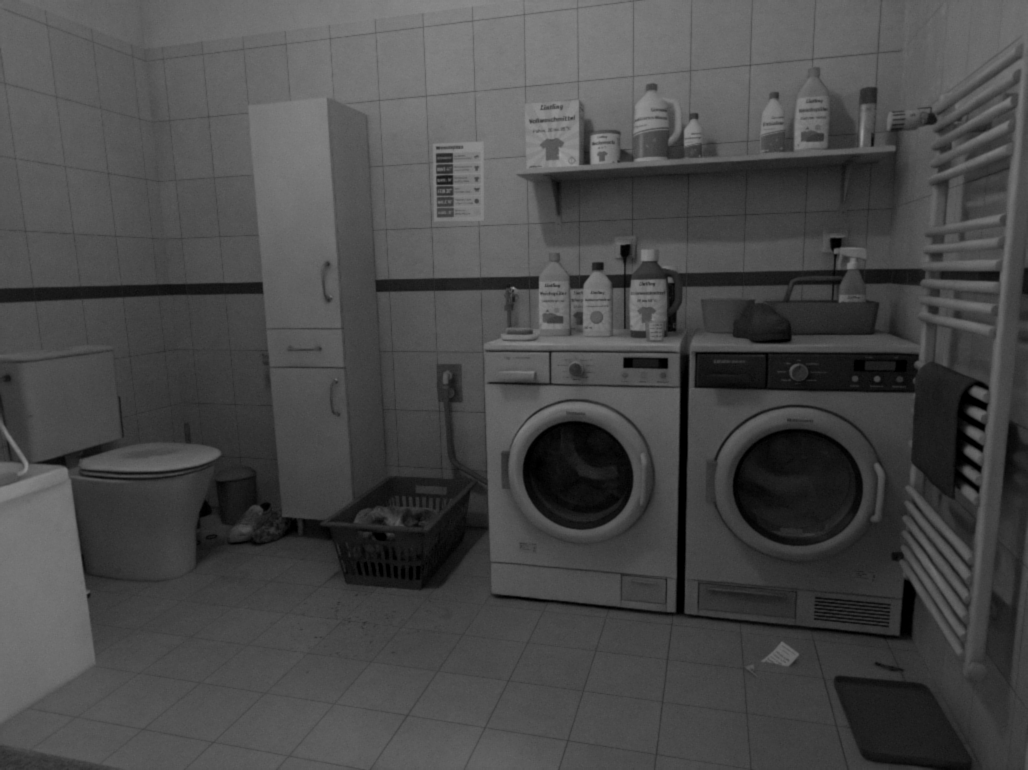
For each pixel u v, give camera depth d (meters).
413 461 3.018
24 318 2.524
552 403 2.160
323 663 1.958
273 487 3.232
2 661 1.712
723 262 2.546
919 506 1.670
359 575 2.438
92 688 1.862
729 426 2.028
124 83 2.924
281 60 2.864
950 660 1.697
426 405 2.956
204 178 3.051
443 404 2.935
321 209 2.591
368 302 2.852
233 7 2.888
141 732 1.675
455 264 2.816
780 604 2.078
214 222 3.076
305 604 2.315
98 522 2.491
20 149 2.494
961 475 1.506
